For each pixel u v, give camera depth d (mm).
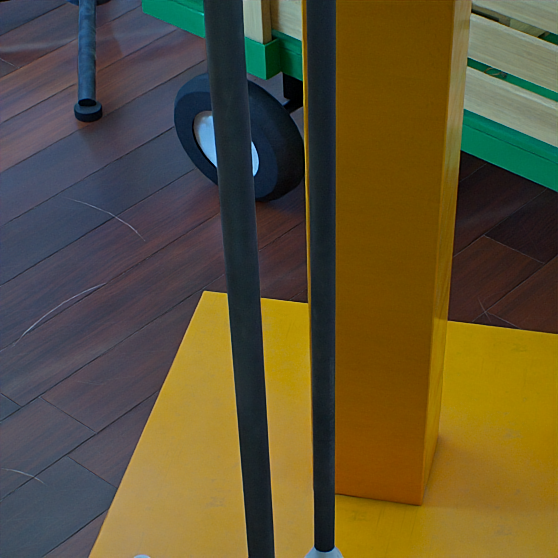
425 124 1104
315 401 462
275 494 1464
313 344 444
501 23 1575
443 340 1386
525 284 1701
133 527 1438
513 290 1694
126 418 1561
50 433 1548
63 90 2010
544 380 1571
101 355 1631
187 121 1786
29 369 1618
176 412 1549
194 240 1772
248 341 334
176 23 1760
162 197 1834
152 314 1678
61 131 1941
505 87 1472
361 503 1454
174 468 1492
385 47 1061
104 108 1977
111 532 1434
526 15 1397
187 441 1519
